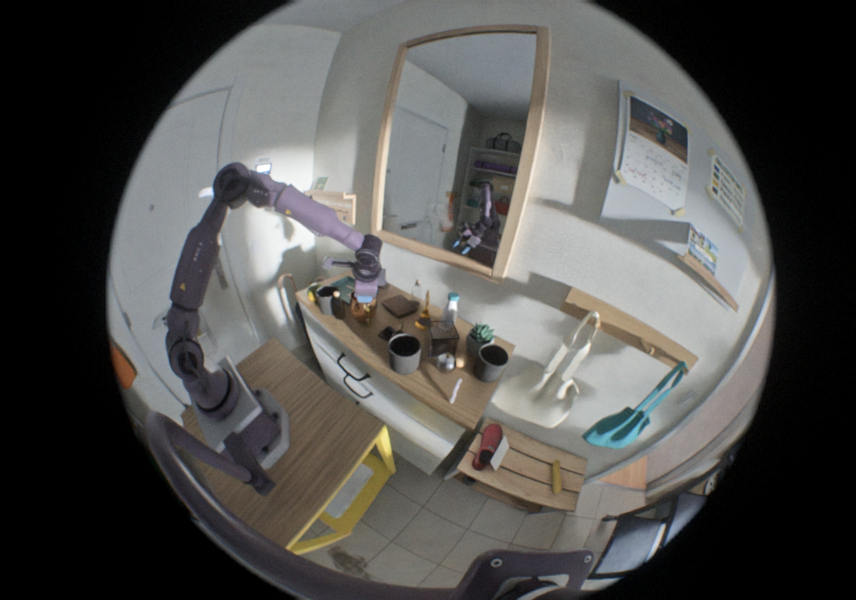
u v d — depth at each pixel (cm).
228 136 36.7
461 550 49.0
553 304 56.1
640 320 40.6
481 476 64.1
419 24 26.4
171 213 26.7
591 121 28.5
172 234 31.5
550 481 59.3
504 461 70.4
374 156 67.8
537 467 66.6
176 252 37.0
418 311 75.6
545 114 34.2
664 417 38.8
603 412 56.9
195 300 15.5
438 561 41.6
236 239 70.0
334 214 30.5
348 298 75.1
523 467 67.3
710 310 22.5
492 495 73.9
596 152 32.3
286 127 63.0
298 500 21.2
